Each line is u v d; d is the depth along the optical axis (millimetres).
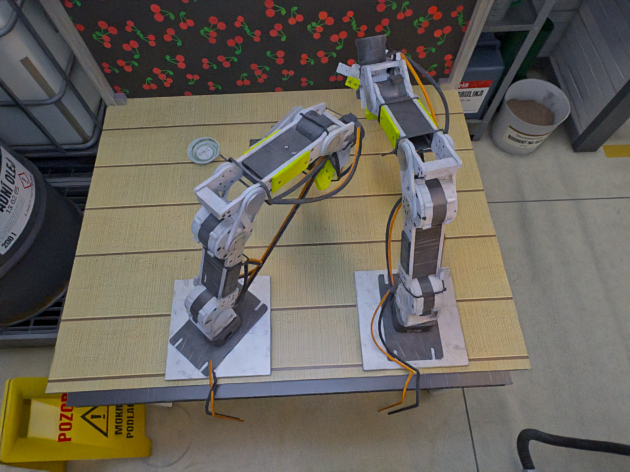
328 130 693
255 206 641
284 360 960
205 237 661
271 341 979
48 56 1359
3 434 1064
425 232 745
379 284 1008
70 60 1495
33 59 1316
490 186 2064
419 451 1565
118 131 1260
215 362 935
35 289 1421
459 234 1092
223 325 886
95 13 1054
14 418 1098
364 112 1277
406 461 1551
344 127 717
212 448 1581
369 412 1626
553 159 2127
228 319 892
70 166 1774
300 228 1107
